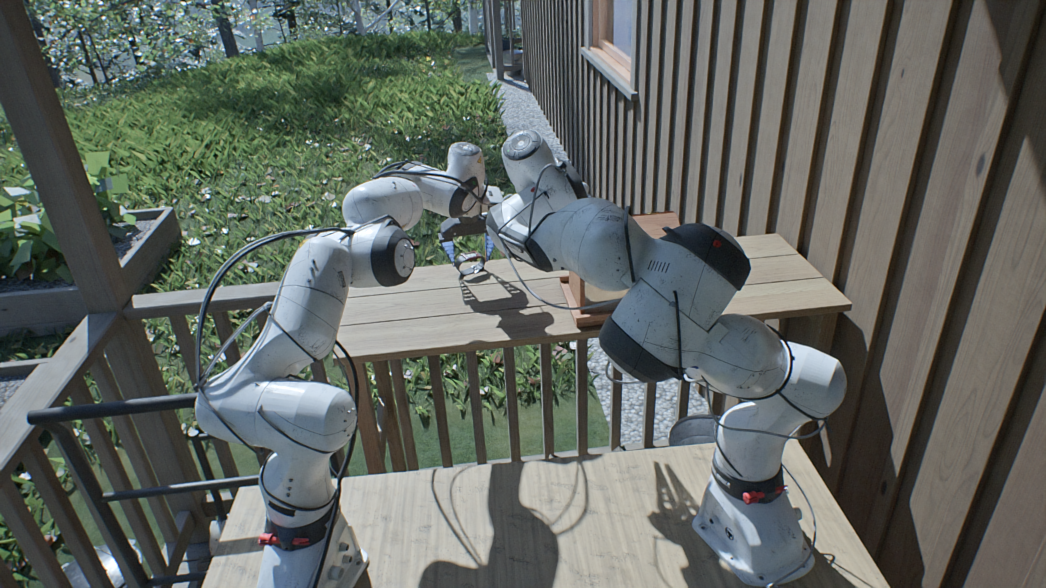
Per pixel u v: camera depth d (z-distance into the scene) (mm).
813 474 1373
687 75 2693
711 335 860
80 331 1805
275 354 1074
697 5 2557
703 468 1400
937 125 1359
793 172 1958
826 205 1799
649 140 3354
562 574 1192
